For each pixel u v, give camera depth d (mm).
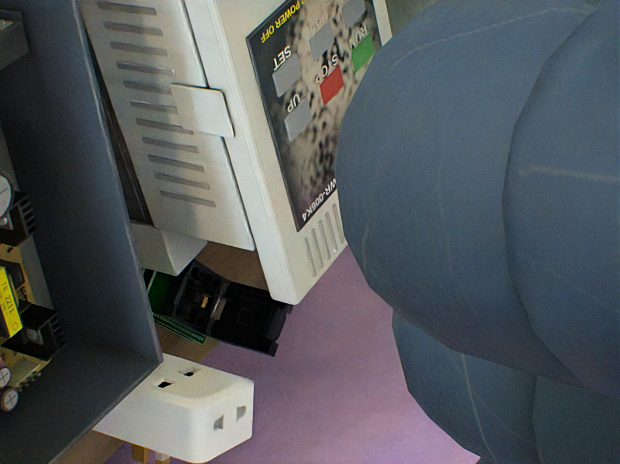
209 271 746
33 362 588
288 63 593
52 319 566
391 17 843
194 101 584
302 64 603
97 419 572
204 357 808
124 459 770
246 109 580
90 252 581
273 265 640
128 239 563
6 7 521
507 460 59
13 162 574
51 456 555
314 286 868
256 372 812
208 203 632
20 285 574
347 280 868
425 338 60
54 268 601
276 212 618
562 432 54
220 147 601
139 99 607
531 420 56
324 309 848
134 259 568
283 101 599
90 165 548
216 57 564
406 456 739
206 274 750
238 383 658
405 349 61
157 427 646
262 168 601
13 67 539
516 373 56
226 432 651
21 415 579
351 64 637
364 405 776
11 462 555
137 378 590
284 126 604
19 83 543
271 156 604
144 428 651
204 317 752
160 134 616
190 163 619
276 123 599
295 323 842
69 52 517
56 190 569
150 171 639
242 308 753
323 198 646
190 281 734
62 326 623
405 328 61
